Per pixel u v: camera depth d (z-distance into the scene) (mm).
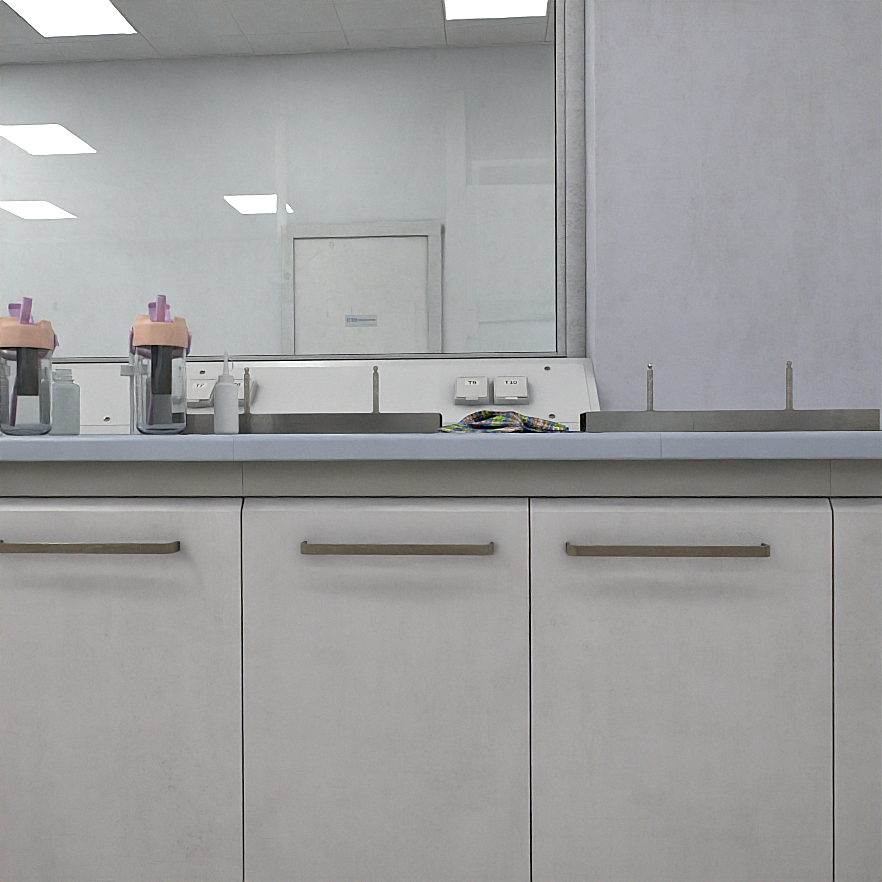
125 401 1811
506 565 1159
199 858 1194
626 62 1781
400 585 1170
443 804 1168
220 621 1189
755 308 1765
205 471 1198
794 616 1131
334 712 1178
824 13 1751
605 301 1788
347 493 1183
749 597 1136
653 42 1777
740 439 1101
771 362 1764
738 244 1767
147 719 1198
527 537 1157
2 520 1212
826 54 1751
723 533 1137
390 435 1138
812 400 1758
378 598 1173
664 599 1144
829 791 1130
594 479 1157
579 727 1154
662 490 1151
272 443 1146
